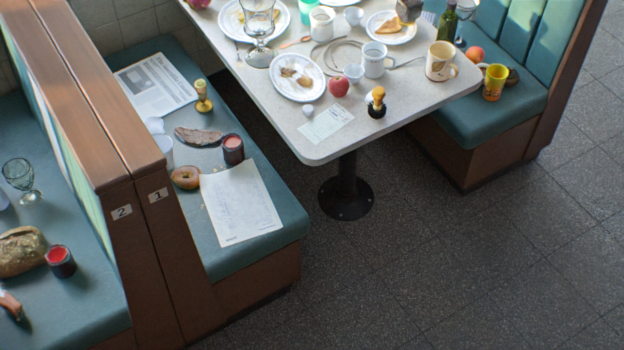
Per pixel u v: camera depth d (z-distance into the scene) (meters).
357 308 2.667
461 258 2.810
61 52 1.979
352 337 2.594
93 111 1.860
